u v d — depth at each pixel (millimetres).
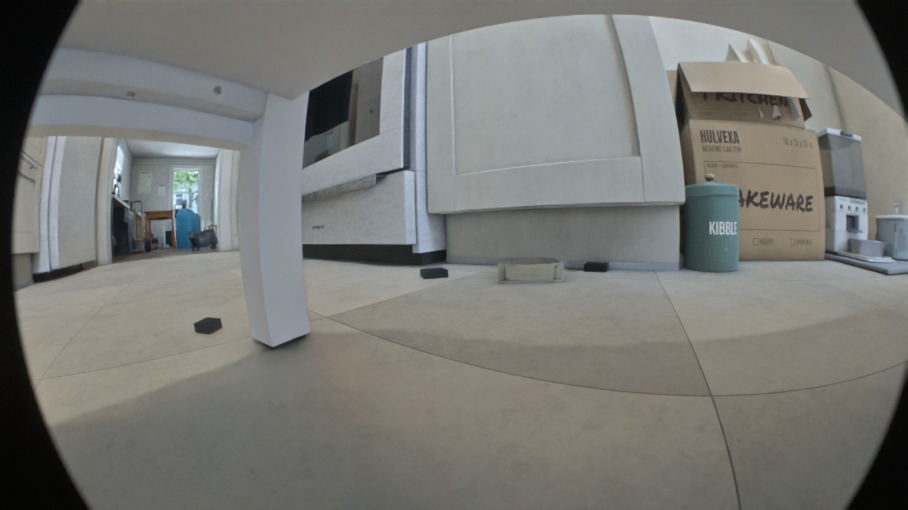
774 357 91
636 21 332
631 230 446
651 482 56
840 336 63
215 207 5498
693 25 627
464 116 545
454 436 96
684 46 675
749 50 382
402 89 531
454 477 74
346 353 172
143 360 95
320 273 530
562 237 517
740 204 410
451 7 101
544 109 457
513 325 226
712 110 440
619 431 86
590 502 56
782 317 133
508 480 71
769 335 117
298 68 130
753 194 389
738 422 63
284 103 163
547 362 156
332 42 114
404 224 561
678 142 335
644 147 367
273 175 163
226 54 91
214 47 81
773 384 72
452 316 256
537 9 101
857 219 196
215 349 146
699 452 60
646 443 75
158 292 281
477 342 194
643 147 368
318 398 116
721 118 430
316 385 128
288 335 176
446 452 87
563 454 80
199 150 4732
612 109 393
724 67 385
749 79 337
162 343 128
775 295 185
